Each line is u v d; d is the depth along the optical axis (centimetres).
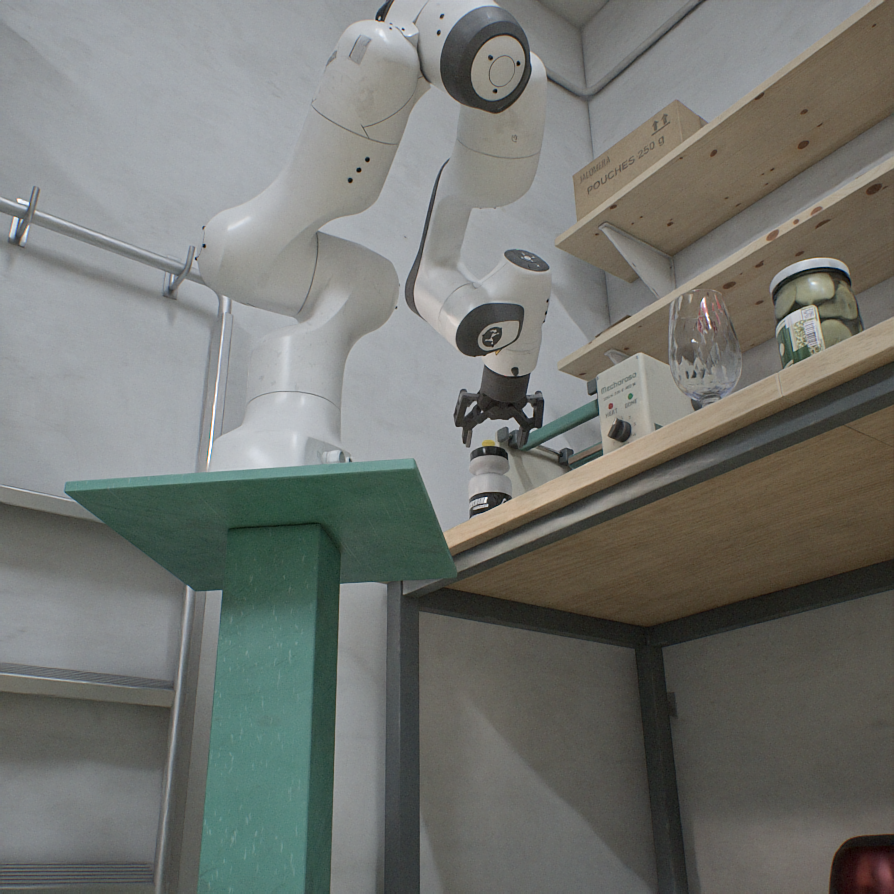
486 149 113.3
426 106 212.1
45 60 154.3
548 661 177.6
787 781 161.5
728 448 104.8
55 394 136.1
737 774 169.7
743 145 182.2
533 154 115.4
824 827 154.2
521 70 101.1
